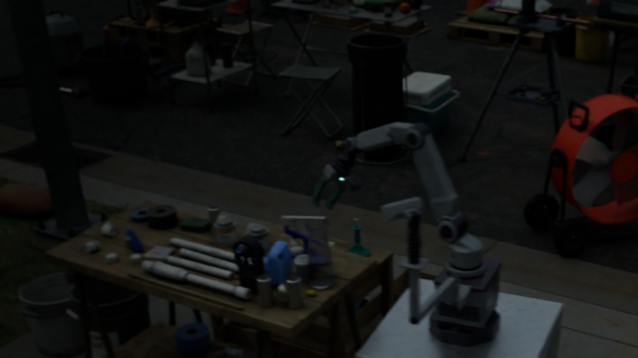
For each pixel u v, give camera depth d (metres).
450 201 2.744
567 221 4.677
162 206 3.216
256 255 2.716
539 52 8.276
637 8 5.596
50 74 4.360
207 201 5.285
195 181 5.539
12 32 8.606
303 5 6.569
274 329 2.668
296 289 2.692
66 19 7.228
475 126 5.801
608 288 4.510
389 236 4.948
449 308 2.690
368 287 3.694
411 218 2.282
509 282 4.527
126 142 6.086
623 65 7.982
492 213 5.227
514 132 6.409
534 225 5.005
